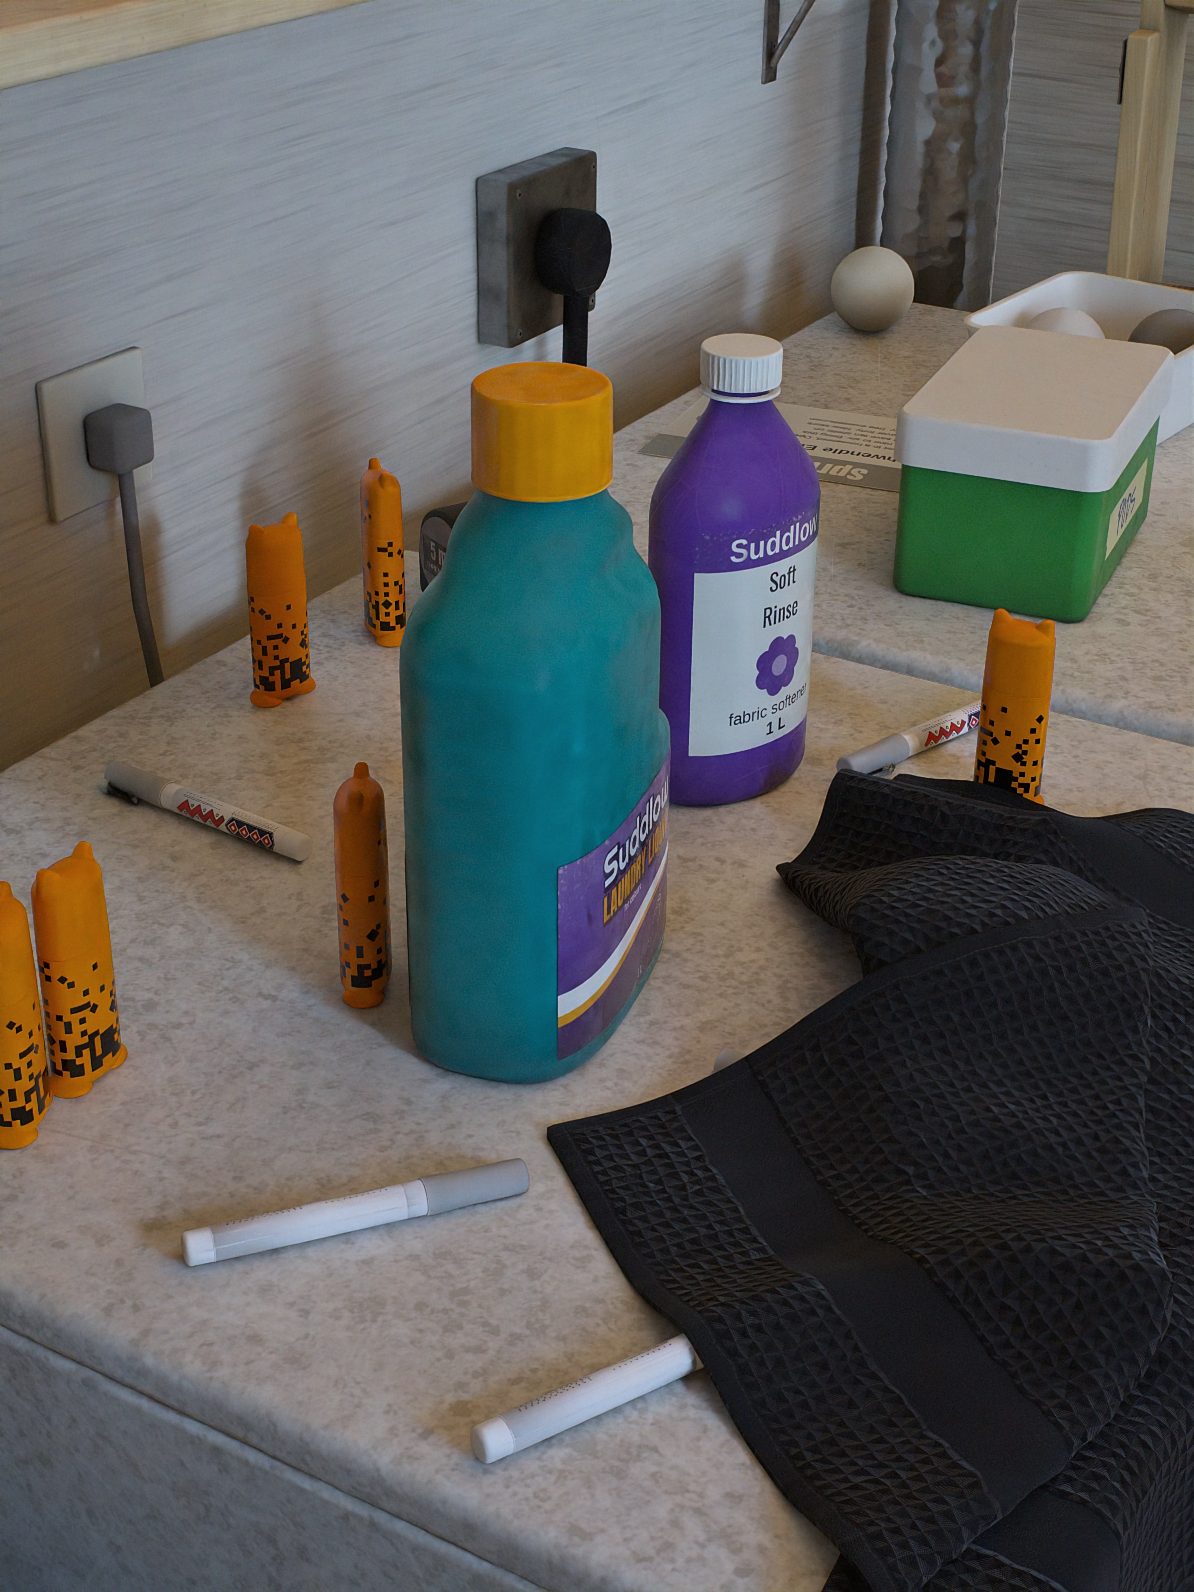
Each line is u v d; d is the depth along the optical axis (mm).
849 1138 935
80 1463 892
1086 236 2242
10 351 1277
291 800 1211
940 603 1446
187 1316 858
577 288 1662
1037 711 1175
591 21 1700
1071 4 2160
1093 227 2235
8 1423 908
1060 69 2190
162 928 1098
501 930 946
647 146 1817
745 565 1143
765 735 1199
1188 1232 900
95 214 1307
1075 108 2197
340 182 1492
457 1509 780
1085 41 2167
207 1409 832
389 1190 901
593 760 929
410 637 915
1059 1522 766
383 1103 976
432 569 1419
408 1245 895
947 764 1254
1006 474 1385
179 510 1437
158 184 1345
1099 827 1122
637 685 955
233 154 1395
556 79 1680
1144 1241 844
